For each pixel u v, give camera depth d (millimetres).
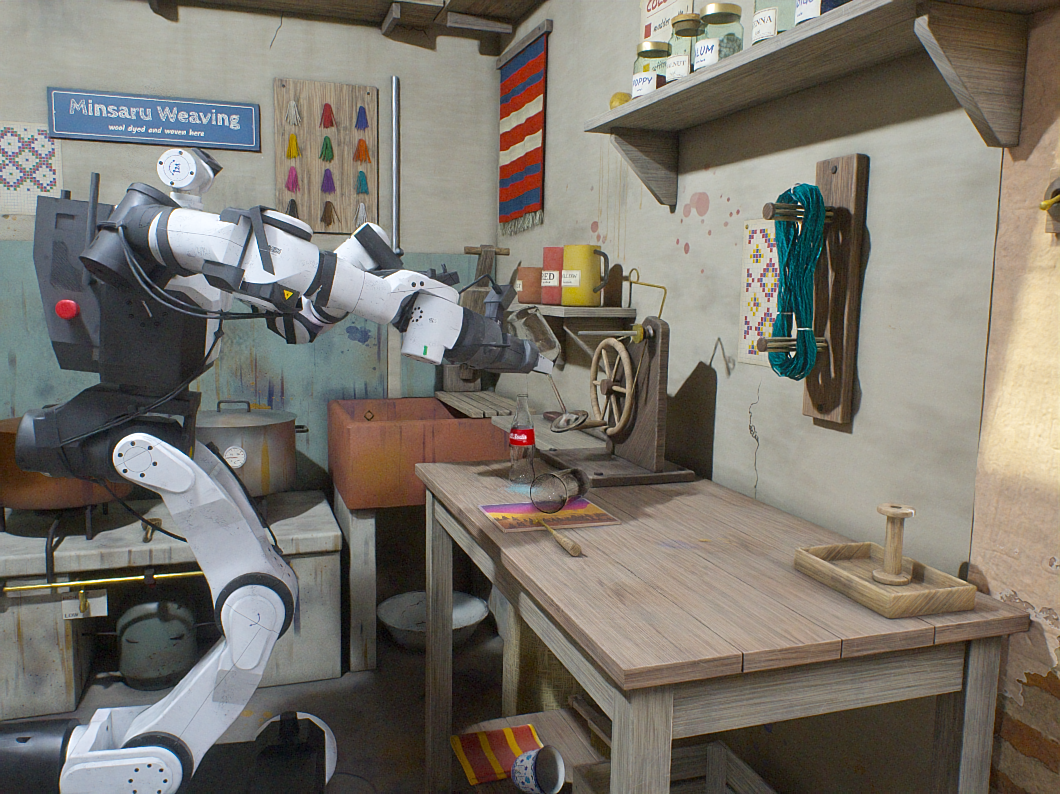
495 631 3027
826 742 1473
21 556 2303
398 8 2777
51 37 2680
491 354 1427
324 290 1228
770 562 1255
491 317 1476
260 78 2889
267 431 2564
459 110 3118
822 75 1383
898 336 1293
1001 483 1127
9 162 2682
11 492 2371
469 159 3151
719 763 1616
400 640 2845
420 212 3116
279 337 3003
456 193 3151
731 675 973
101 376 1499
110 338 1472
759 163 1620
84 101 2714
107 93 2732
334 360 3074
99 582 2351
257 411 2704
